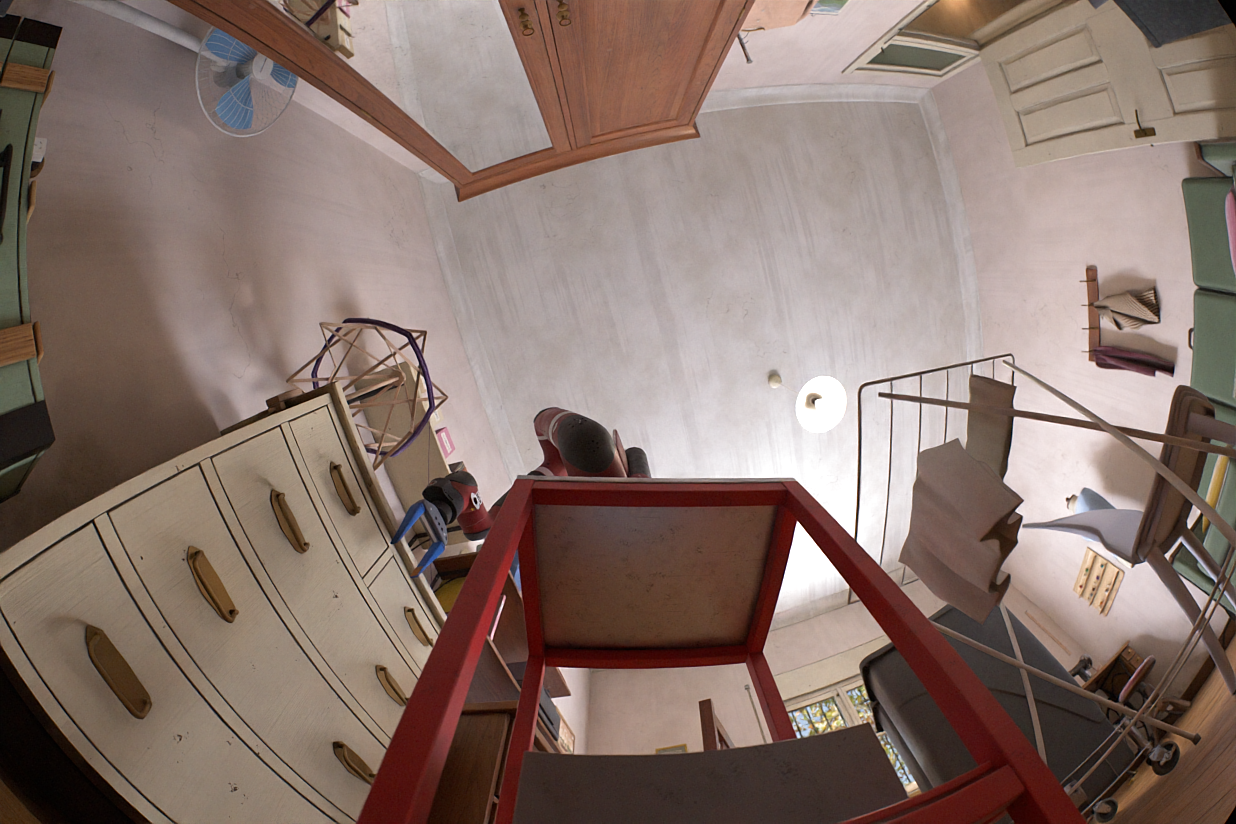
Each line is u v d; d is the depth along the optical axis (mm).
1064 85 890
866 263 2564
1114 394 1366
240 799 236
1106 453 1477
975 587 654
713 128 2336
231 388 810
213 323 765
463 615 338
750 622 727
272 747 329
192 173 655
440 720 228
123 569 233
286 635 447
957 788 150
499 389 2811
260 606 421
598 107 1207
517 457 2922
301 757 364
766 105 2274
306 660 463
